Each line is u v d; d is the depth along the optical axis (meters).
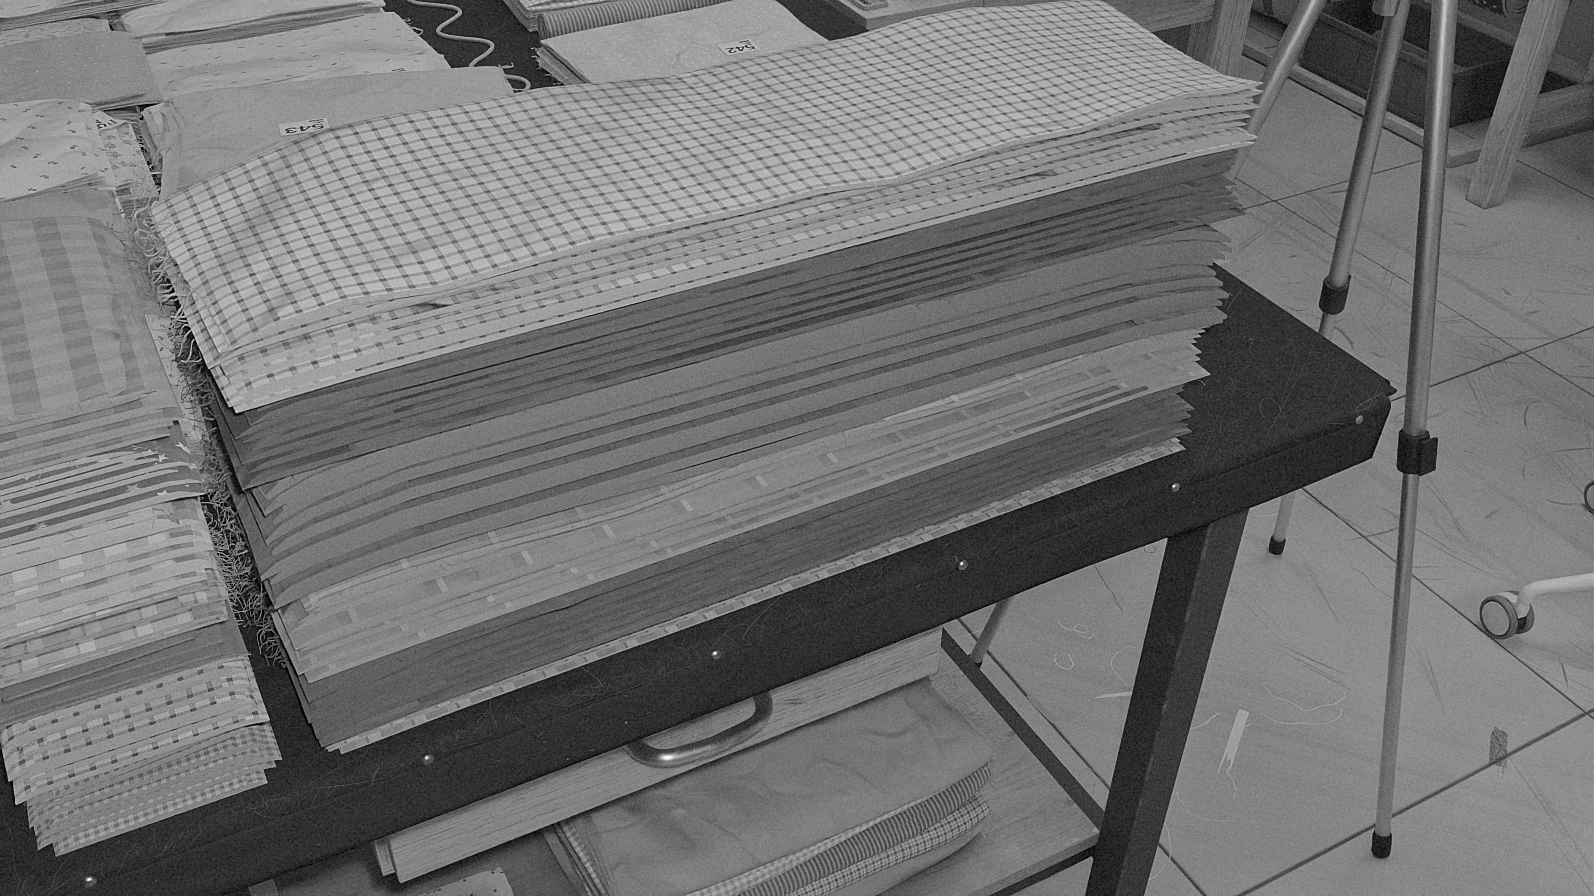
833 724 1.270
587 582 0.737
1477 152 3.021
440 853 0.907
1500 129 2.782
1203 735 1.761
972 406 0.836
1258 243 2.732
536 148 0.700
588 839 1.193
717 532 0.773
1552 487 2.164
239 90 1.138
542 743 0.763
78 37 1.308
